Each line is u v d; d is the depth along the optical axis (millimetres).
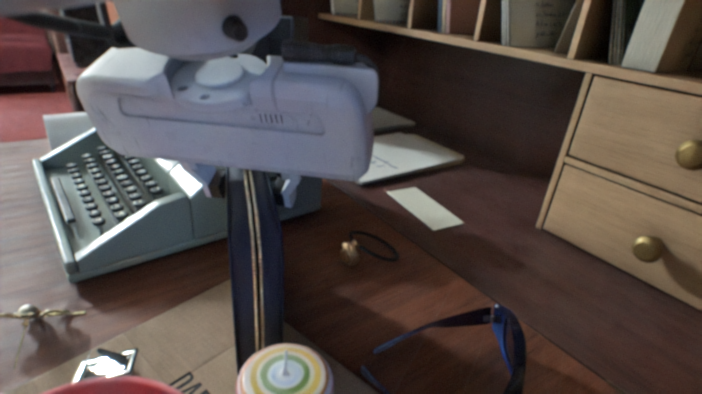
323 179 646
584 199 500
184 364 315
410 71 956
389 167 686
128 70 254
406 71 967
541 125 721
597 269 483
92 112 276
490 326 384
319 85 240
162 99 263
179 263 431
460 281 442
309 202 527
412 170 685
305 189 514
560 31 617
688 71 468
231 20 201
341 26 927
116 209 437
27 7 113
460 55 831
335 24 916
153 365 312
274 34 300
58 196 473
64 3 117
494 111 794
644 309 423
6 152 644
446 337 368
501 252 500
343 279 430
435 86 904
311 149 274
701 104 388
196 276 415
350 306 394
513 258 490
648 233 449
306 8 862
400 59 974
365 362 336
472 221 563
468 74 825
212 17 197
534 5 571
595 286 452
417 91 952
